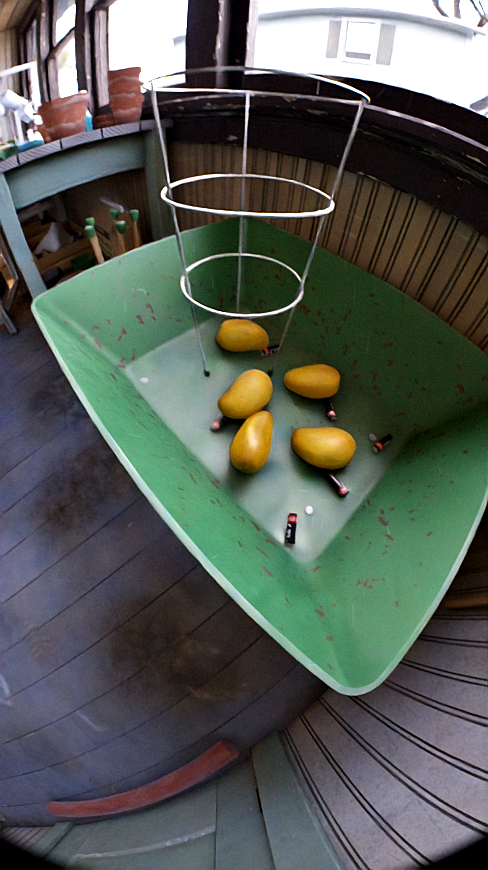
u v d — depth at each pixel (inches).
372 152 13.54
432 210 14.05
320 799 6.85
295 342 25.34
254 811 7.60
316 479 18.57
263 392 19.52
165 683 21.50
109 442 10.80
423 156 11.16
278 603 9.33
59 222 58.75
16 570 25.91
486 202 10.34
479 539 22.32
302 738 15.59
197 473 16.26
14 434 35.92
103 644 23.08
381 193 15.97
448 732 6.84
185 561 29.22
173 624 25.33
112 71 13.75
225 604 27.07
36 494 31.58
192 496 12.60
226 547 10.60
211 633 25.09
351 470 19.00
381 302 19.47
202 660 23.36
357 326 21.34
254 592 8.89
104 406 13.01
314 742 14.11
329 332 23.07
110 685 20.47
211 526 11.32
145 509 32.09
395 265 19.20
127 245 34.82
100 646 22.91
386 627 8.29
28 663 19.78
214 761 14.85
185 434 19.92
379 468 19.14
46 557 27.52
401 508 14.25
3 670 18.19
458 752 4.84
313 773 10.09
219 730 18.66
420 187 13.08
